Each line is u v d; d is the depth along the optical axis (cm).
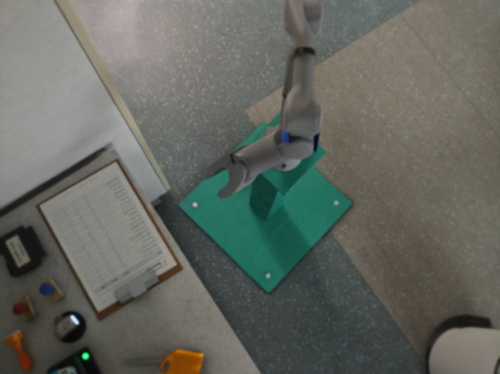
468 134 234.3
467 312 217.2
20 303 120.2
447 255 222.2
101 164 134.1
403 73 239.9
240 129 231.7
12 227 130.0
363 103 236.1
